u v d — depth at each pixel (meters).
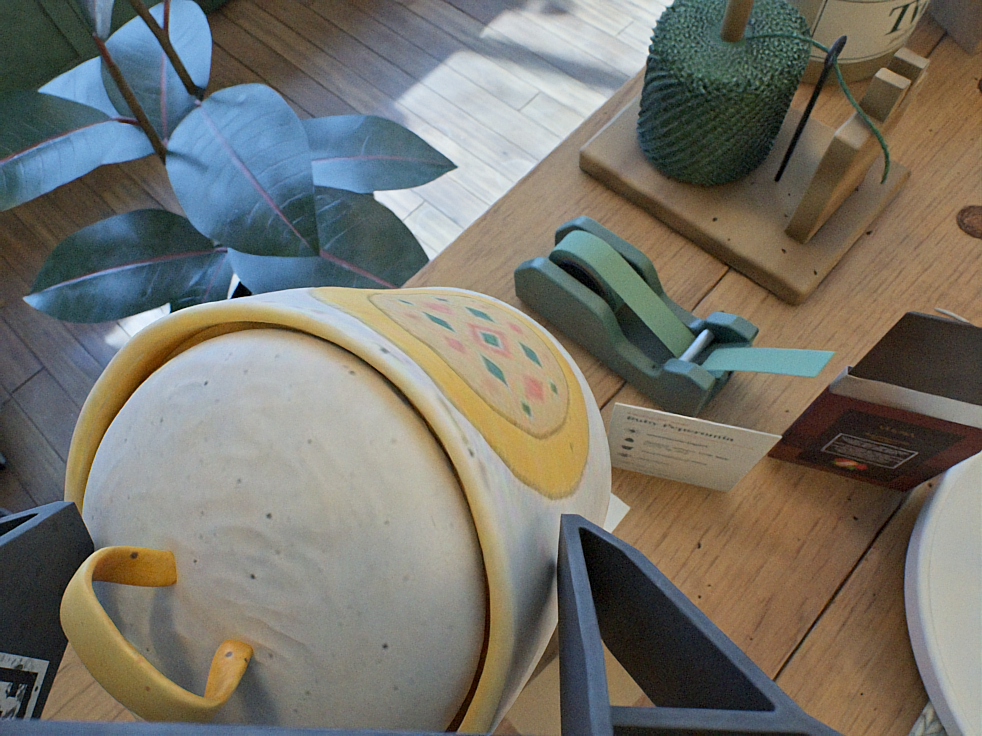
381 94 1.723
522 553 0.110
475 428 0.109
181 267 0.871
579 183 0.436
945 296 0.382
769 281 0.384
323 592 0.104
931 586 0.309
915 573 0.297
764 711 0.085
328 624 0.105
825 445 0.319
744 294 0.393
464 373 0.117
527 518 0.115
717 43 0.353
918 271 0.390
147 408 0.118
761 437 0.271
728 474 0.321
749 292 0.393
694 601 0.326
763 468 0.350
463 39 1.782
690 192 0.404
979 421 0.259
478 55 1.753
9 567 0.104
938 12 0.465
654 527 0.342
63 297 0.885
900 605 0.318
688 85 0.347
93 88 0.862
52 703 0.331
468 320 0.145
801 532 0.335
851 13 0.404
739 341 0.330
